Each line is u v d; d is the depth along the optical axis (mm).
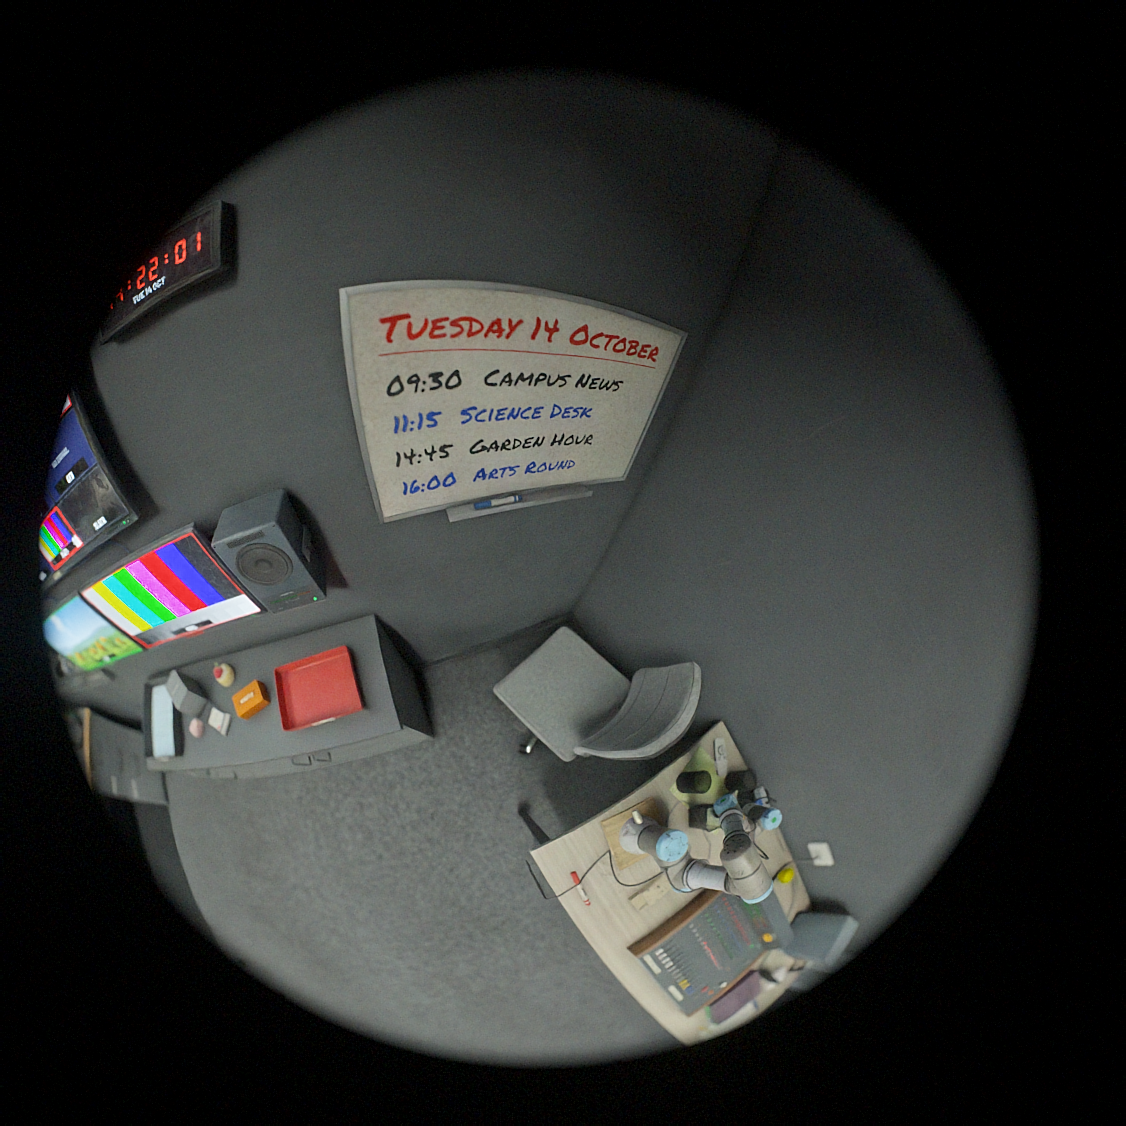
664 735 670
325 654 776
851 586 454
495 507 754
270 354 266
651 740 665
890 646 353
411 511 689
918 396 183
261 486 427
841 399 362
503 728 1432
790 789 605
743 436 643
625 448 852
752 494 674
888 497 328
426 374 446
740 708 829
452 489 700
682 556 975
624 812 664
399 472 588
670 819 663
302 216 116
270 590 485
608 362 578
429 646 1373
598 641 1659
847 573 461
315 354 317
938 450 181
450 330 397
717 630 892
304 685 717
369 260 239
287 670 719
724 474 739
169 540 281
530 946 647
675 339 571
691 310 514
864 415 325
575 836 616
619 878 532
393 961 419
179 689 431
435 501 704
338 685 754
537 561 1187
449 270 311
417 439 547
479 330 418
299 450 430
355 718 713
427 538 808
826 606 526
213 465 322
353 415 444
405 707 926
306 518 550
